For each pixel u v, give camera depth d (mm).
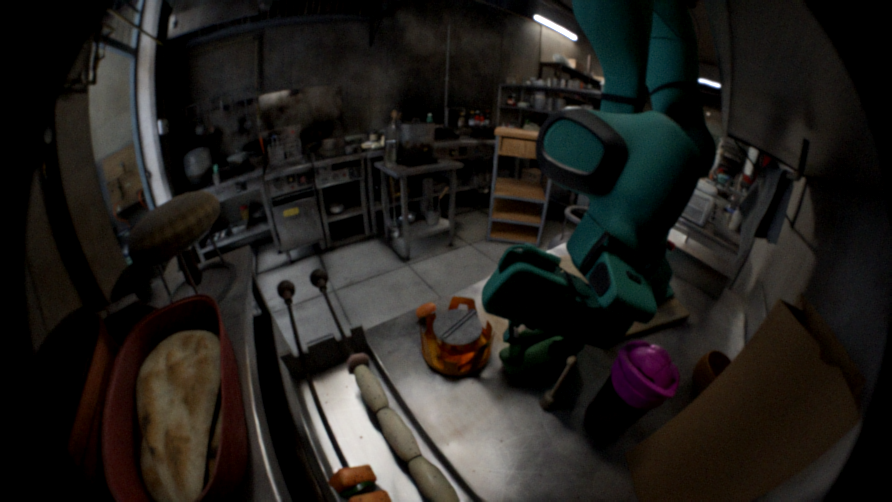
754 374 105
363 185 2097
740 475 81
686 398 303
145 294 278
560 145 238
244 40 1214
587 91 2176
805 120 69
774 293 334
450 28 2280
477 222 2766
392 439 227
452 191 2044
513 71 3073
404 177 1741
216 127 1487
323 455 243
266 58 1457
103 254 350
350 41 1830
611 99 280
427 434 268
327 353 345
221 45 1075
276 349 463
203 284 348
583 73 3303
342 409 306
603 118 215
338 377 348
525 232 2481
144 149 846
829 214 129
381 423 244
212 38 967
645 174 187
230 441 129
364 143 2325
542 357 361
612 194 218
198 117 1314
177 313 225
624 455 249
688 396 306
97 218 310
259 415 199
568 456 262
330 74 1922
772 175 201
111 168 780
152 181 1004
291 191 1725
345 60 1922
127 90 591
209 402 163
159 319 204
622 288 195
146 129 790
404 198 1822
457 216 2874
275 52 1476
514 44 2829
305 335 1393
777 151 245
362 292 1762
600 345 319
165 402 138
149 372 152
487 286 303
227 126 1558
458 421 312
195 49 933
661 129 170
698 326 443
